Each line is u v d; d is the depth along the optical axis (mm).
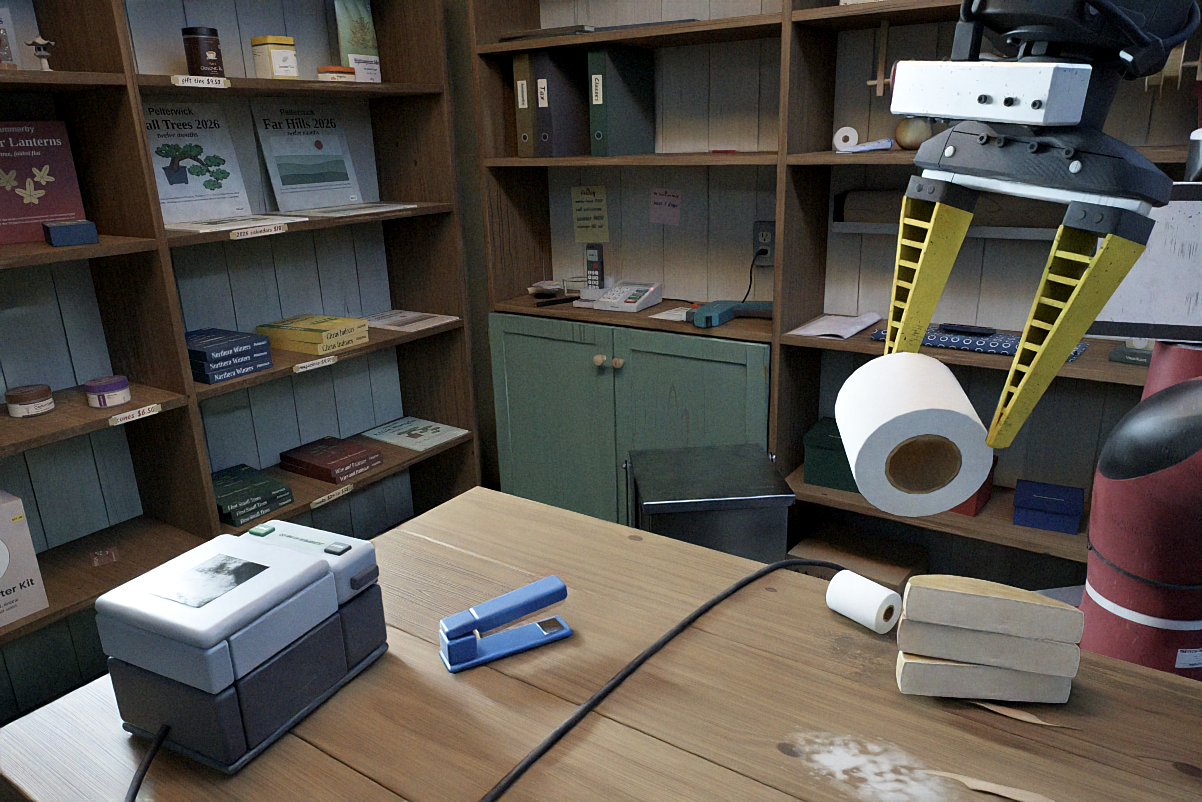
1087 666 750
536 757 656
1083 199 406
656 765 649
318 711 723
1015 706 702
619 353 2314
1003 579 2205
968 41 399
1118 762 637
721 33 2027
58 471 1959
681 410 2257
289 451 2405
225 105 2158
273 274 2345
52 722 720
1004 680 695
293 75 2033
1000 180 445
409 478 2894
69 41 1737
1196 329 877
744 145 2282
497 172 2481
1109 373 1679
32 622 1668
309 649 705
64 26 1733
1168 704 698
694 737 678
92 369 1987
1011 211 1865
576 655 789
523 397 2570
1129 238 390
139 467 2083
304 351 2195
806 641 799
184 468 1955
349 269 2555
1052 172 405
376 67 2364
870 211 2036
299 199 2306
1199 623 933
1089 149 391
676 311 2355
